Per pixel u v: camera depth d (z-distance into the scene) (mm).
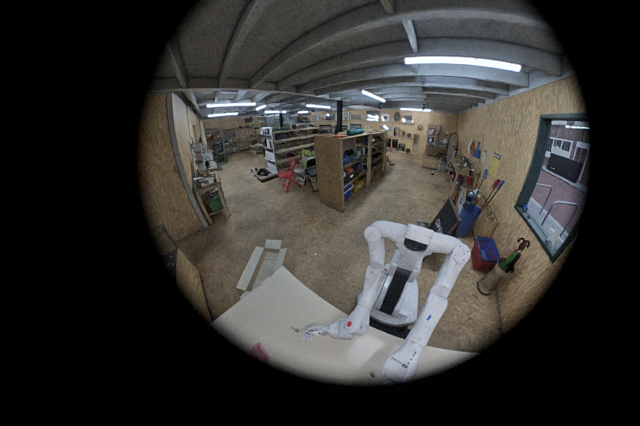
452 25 664
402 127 7013
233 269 931
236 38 530
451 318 629
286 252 1446
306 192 3114
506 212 1164
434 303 313
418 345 174
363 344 310
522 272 517
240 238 1428
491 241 1214
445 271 413
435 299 328
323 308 496
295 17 664
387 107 6498
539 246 468
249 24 449
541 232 531
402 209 2603
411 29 705
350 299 963
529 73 767
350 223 2199
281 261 1186
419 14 502
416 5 477
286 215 2212
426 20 693
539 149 762
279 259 1218
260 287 516
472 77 1219
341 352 262
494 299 628
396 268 714
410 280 646
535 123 799
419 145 6774
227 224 1593
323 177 2502
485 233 1395
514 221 948
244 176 3575
